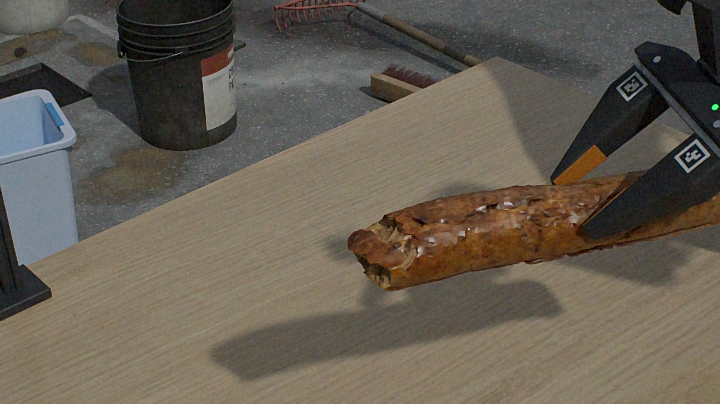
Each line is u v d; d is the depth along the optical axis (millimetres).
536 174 1299
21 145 2492
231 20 2842
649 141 1359
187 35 2728
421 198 1260
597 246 755
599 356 1022
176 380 1008
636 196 711
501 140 1369
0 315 1083
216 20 2760
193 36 2736
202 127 2886
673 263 1142
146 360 1032
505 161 1326
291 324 1073
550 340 1043
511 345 1038
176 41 2730
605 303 1088
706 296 1093
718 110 694
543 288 1112
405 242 705
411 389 990
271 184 1294
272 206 1254
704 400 968
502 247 724
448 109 1442
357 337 1054
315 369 1016
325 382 1001
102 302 1110
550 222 732
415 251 705
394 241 703
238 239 1199
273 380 1005
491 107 1444
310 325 1071
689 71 726
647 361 1014
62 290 1128
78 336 1065
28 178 2284
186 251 1182
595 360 1017
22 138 2487
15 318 1091
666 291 1102
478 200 731
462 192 1269
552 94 1472
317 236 1200
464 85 1500
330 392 990
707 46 698
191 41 2741
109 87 3243
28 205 2316
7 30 3588
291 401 981
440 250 708
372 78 3107
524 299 1097
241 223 1226
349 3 3516
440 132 1390
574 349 1031
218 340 1055
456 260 715
